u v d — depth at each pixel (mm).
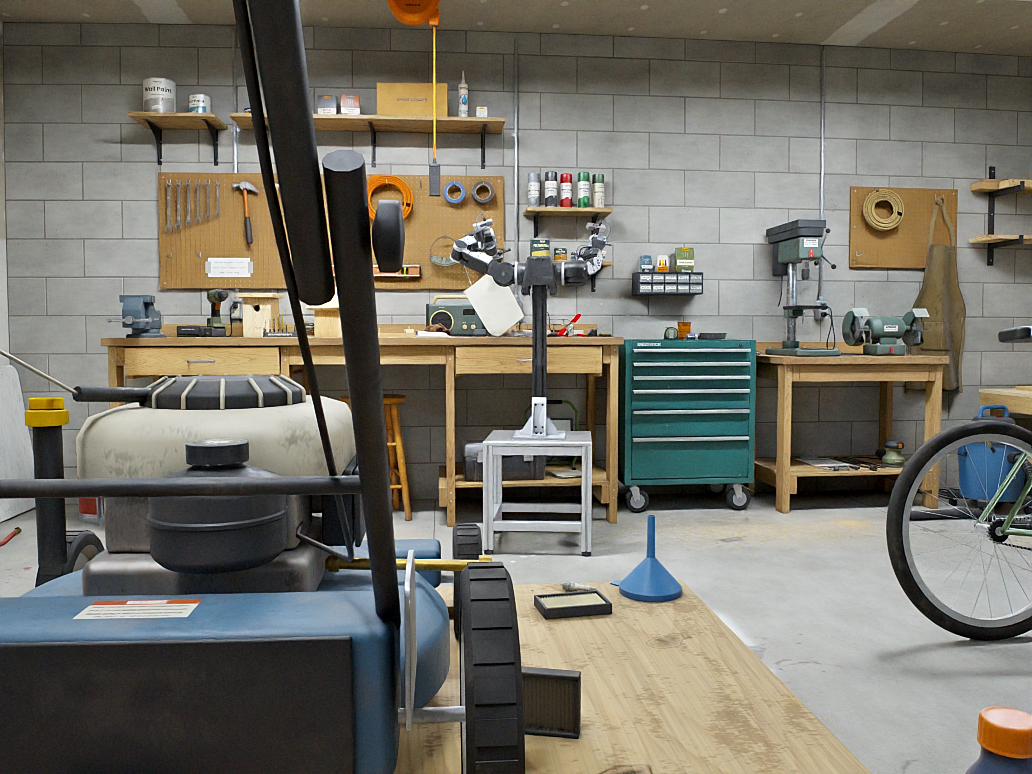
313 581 973
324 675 696
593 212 4402
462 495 4588
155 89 4101
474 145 4483
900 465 4362
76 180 4297
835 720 1933
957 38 4491
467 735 645
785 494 4185
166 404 965
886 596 2853
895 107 4695
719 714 1069
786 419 4162
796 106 4639
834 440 4775
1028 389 4564
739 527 3897
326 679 696
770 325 4698
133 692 682
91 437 924
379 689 710
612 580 3065
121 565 903
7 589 2911
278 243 446
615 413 3955
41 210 4290
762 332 4696
